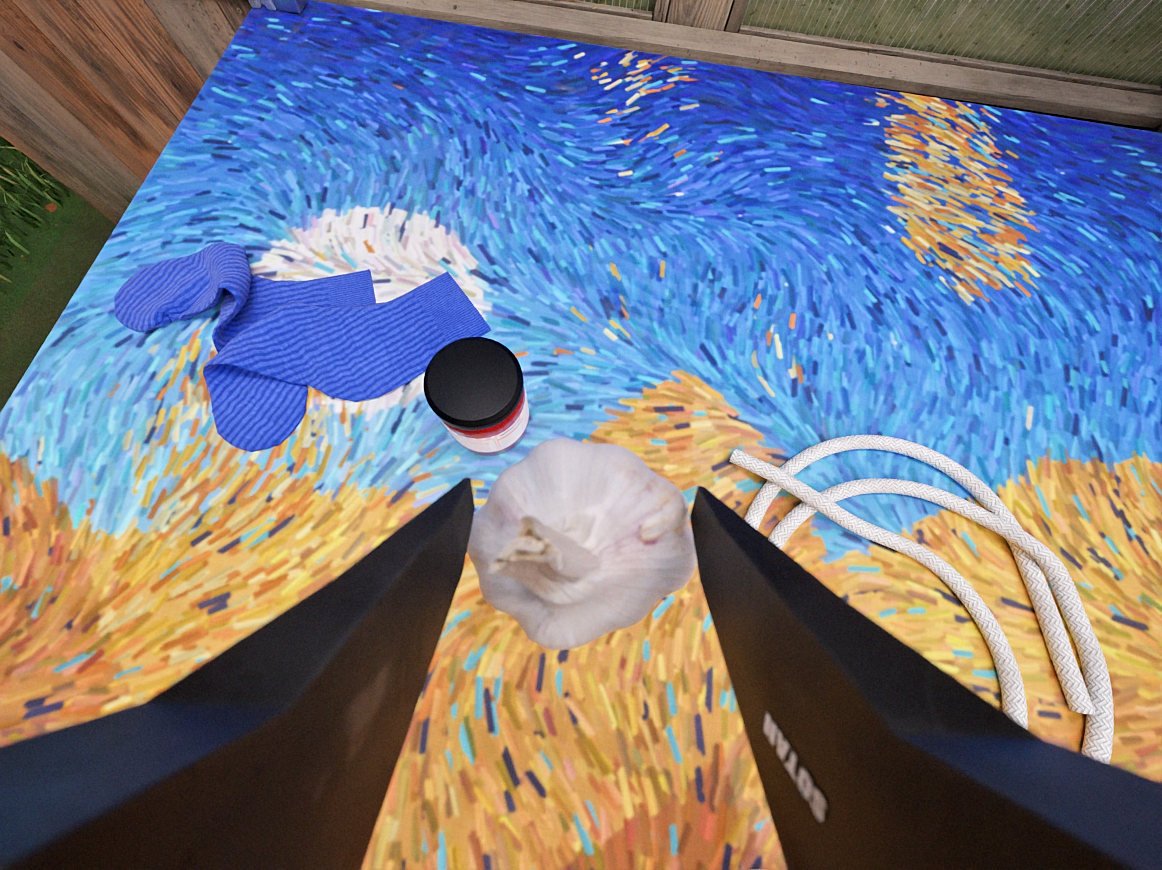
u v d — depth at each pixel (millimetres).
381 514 315
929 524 326
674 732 279
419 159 418
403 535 74
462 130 431
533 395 347
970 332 380
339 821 56
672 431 342
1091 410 360
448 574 84
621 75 463
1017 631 305
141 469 319
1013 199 429
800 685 59
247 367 321
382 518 314
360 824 62
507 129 434
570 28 603
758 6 578
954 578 304
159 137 914
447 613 86
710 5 577
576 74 461
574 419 342
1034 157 447
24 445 321
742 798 270
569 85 456
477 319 361
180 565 299
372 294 366
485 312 369
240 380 338
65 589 292
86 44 746
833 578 312
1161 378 372
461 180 412
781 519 324
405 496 319
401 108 437
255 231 386
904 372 365
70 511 308
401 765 269
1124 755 284
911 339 375
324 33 467
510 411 262
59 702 273
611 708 282
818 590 64
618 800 267
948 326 381
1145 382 370
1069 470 343
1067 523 330
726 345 367
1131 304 395
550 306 373
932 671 51
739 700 77
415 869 253
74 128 926
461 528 89
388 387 339
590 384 352
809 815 58
